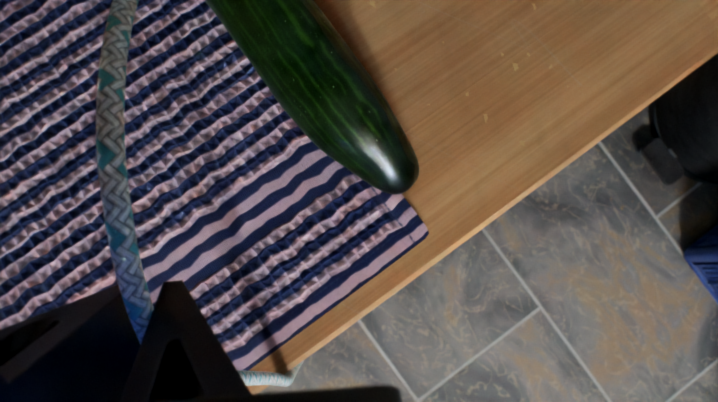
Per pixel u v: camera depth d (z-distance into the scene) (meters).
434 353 1.173
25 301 0.261
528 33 0.288
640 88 0.288
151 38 0.276
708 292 1.213
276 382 0.240
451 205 0.278
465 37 0.286
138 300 0.115
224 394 0.101
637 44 0.291
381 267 0.270
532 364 1.180
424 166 0.279
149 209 0.268
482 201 0.279
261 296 0.266
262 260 0.268
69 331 0.102
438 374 1.169
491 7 0.289
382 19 0.285
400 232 0.272
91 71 0.273
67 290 0.262
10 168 0.266
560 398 1.176
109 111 0.111
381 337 1.171
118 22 0.120
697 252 1.156
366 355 1.166
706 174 1.184
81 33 0.274
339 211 0.272
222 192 0.270
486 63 0.286
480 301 1.188
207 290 0.265
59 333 0.101
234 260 0.267
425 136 0.280
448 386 1.168
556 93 0.286
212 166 0.271
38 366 0.091
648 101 0.289
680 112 1.131
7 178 0.266
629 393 1.184
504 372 1.176
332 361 1.162
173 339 0.112
